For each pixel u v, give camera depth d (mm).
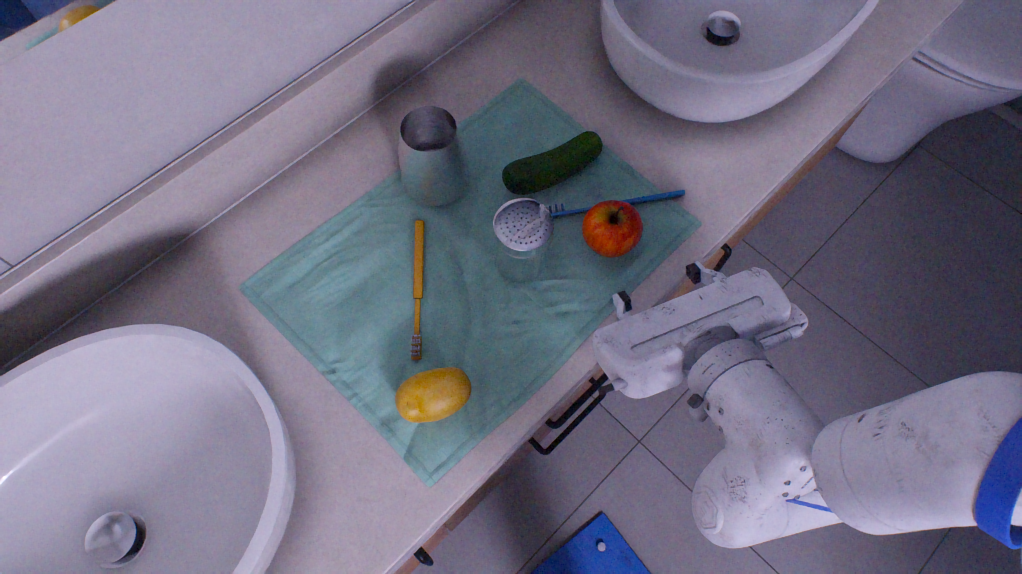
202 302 826
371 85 922
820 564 1464
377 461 752
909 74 1546
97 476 722
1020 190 1866
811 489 573
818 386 1627
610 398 1606
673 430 1577
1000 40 1474
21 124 632
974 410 381
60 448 726
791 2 1018
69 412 721
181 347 690
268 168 885
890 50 1011
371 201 888
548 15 1029
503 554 1460
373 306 827
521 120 947
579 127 943
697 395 624
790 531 610
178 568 687
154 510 710
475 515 1492
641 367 646
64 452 726
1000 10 1509
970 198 1853
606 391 664
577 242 868
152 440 738
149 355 708
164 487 719
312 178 902
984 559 1475
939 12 1043
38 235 727
